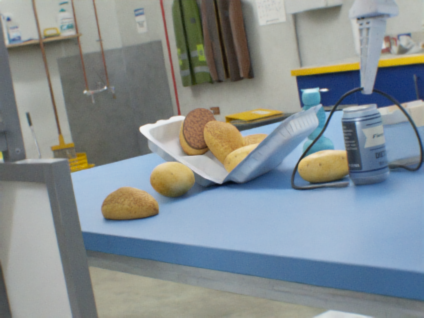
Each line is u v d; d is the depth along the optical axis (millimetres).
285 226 1292
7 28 7139
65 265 1132
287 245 1173
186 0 6817
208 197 1655
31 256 1260
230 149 1810
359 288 1026
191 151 1837
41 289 1256
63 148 7109
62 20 7377
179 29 6966
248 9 6409
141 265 1437
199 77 6876
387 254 1040
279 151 1709
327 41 5843
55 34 7363
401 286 973
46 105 7453
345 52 5734
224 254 1222
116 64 7815
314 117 1776
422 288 949
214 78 6691
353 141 1499
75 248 1125
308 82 5198
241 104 6691
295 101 6209
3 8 7238
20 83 7323
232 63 6485
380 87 4759
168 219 1504
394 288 982
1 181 1293
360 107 1517
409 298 967
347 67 4891
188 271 1322
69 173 1122
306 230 1242
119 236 1438
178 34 6987
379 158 1498
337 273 1051
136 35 7640
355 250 1085
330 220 1279
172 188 1688
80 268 1129
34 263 1257
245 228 1326
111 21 7797
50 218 1184
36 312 1288
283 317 3733
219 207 1534
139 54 7638
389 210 1275
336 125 2473
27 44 7164
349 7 5625
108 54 7772
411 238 1093
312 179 1592
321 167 1578
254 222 1358
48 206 1182
